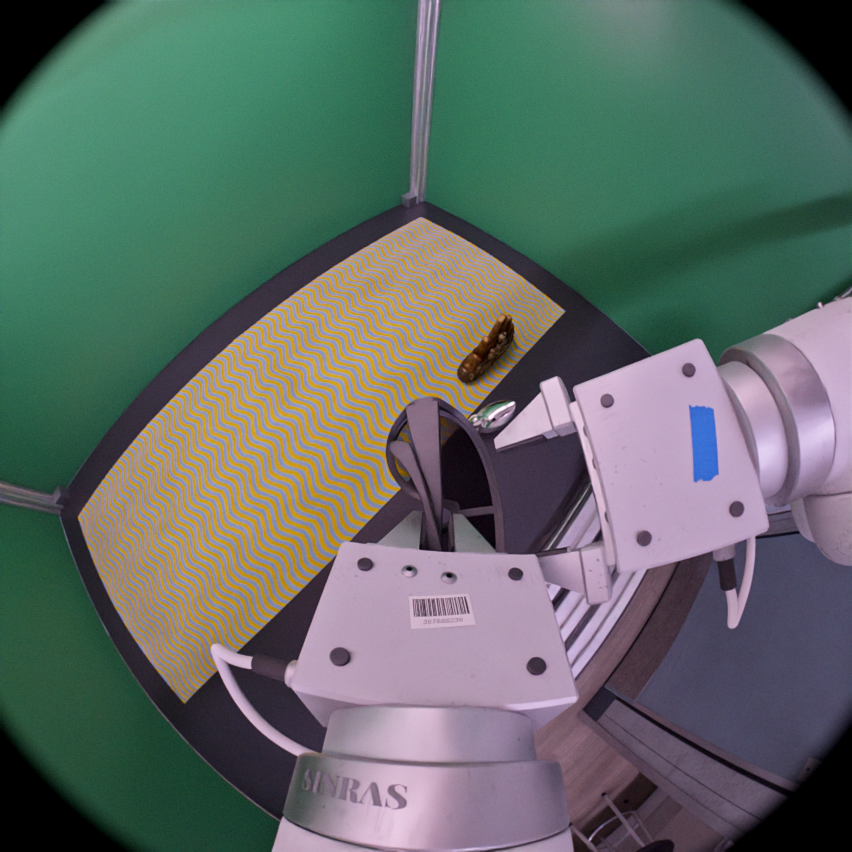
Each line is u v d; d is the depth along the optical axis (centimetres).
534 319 50.8
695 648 62.3
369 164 46.9
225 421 40.5
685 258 33.0
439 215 61.3
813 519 5.9
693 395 8.9
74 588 24.5
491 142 41.0
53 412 25.6
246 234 40.1
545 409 14.7
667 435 9.3
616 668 88.1
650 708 57.0
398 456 17.2
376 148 44.6
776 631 37.3
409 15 21.4
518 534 37.7
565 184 39.1
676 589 94.1
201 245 34.8
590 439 11.4
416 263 54.1
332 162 41.1
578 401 12.1
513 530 37.8
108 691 16.9
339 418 41.9
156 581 30.5
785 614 38.0
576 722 78.6
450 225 59.9
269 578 33.3
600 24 13.2
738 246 24.4
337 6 15.6
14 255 10.5
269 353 45.1
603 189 35.2
